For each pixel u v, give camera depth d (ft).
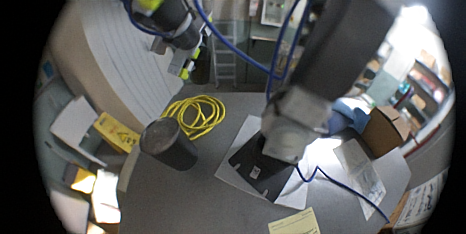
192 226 0.393
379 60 4.515
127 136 2.654
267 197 0.504
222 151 0.770
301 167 0.662
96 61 1.071
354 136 0.919
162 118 0.513
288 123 0.320
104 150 2.580
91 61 0.984
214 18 3.945
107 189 1.623
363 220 0.311
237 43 5.147
